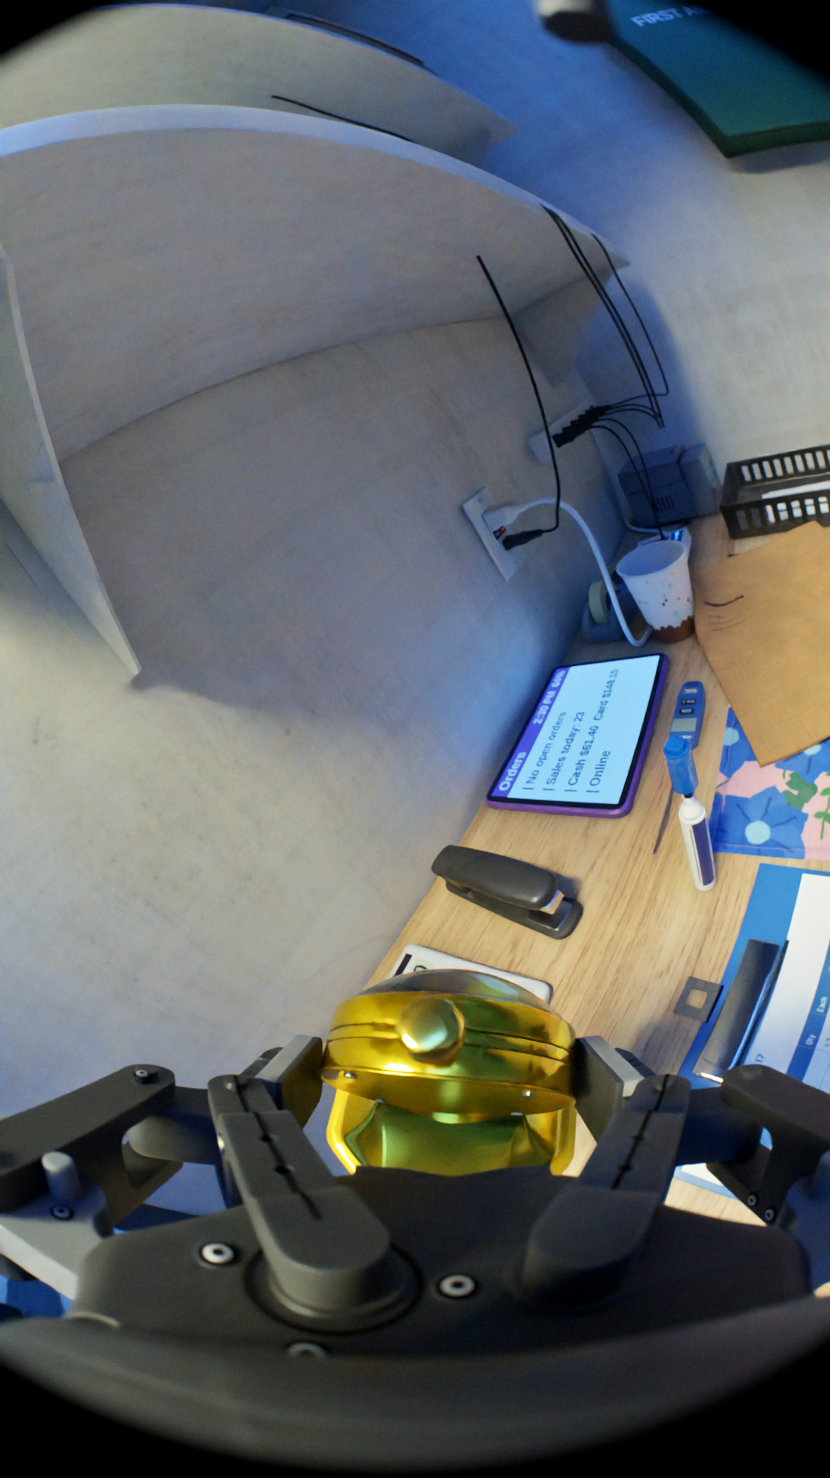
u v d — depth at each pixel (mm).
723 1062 176
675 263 528
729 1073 59
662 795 374
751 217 338
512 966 334
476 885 360
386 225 197
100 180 59
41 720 249
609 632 595
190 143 63
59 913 245
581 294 569
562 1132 112
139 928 282
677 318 625
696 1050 198
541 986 294
